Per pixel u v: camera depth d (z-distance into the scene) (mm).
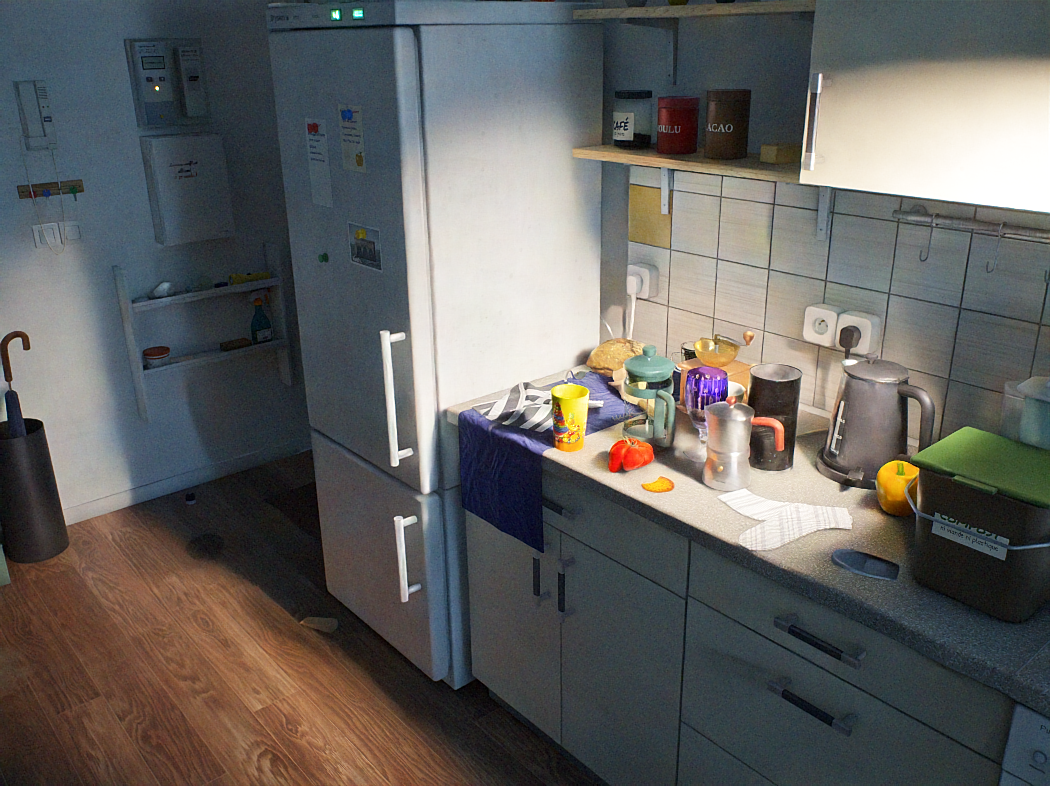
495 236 2215
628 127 2165
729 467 1757
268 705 2555
